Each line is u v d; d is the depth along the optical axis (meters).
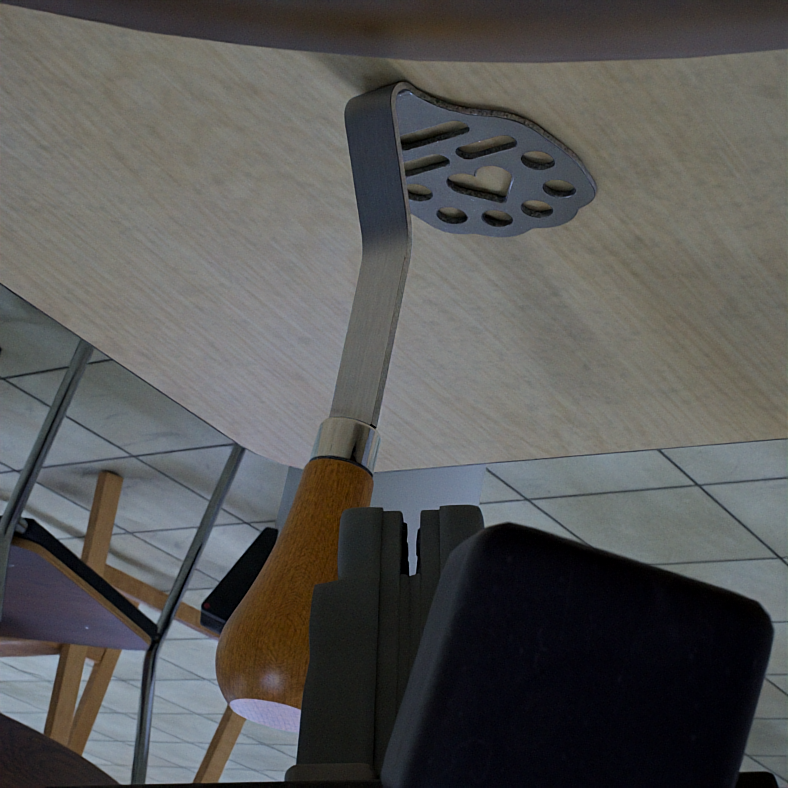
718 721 0.119
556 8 0.146
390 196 0.373
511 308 0.470
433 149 0.398
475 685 0.118
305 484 0.345
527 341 0.487
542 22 0.147
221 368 0.545
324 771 0.224
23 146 0.437
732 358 0.473
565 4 0.145
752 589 2.804
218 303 0.501
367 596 0.259
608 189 0.404
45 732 2.717
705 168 0.389
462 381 0.520
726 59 0.350
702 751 0.119
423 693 0.122
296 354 0.524
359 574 0.265
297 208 0.440
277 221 0.449
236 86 0.393
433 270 0.458
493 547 0.121
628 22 0.145
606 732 0.119
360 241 0.450
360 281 0.375
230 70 0.387
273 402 0.563
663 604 0.120
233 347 0.528
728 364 0.477
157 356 0.546
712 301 0.445
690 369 0.484
